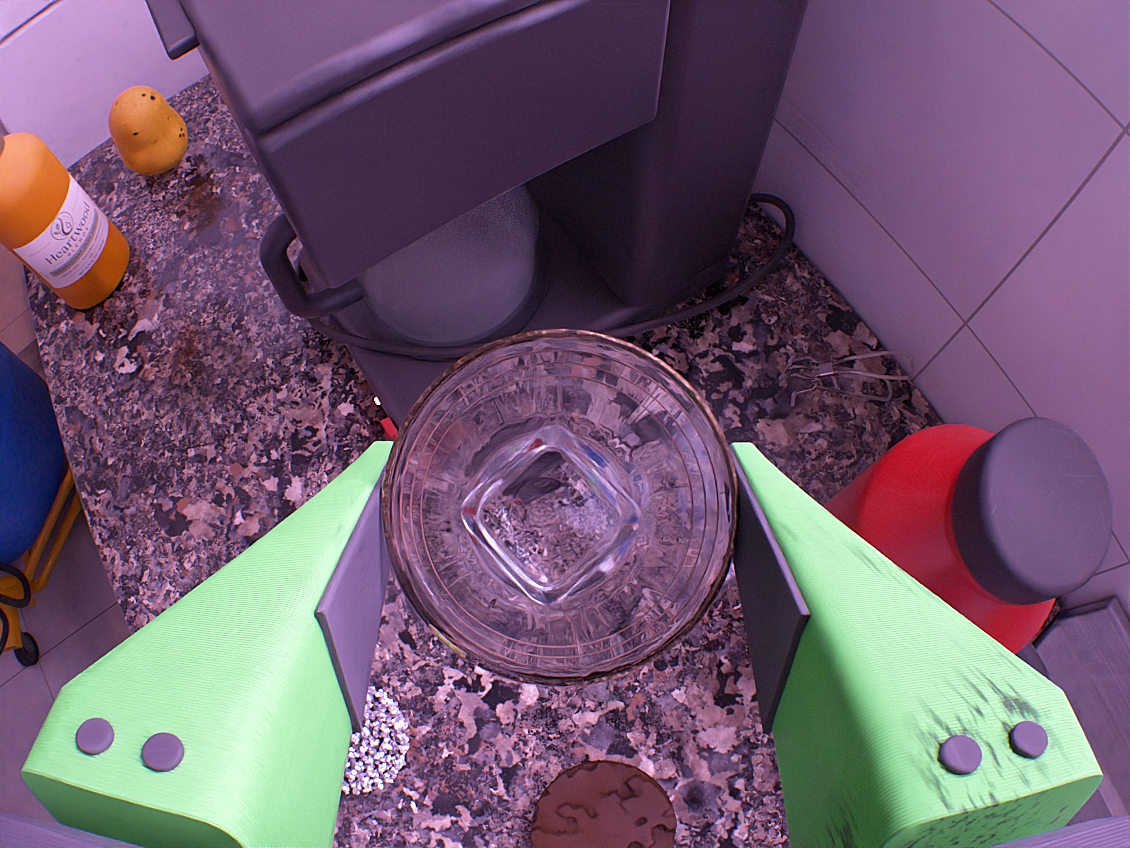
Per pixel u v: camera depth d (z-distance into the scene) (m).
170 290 0.546
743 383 0.512
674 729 0.433
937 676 0.064
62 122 0.589
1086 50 0.235
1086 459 0.221
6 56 0.475
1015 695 0.060
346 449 0.498
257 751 0.059
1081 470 0.220
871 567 0.084
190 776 0.053
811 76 0.424
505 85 0.239
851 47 0.376
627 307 0.489
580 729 0.434
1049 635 0.449
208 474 0.492
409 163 0.245
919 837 0.051
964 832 0.052
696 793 0.418
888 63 0.359
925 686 0.063
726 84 0.314
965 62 0.309
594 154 0.388
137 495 0.486
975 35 0.291
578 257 0.502
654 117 0.309
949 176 0.371
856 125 0.417
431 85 0.219
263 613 0.075
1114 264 0.291
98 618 1.329
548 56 0.238
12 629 1.184
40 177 0.414
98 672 0.062
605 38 0.245
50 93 0.549
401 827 0.411
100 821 0.053
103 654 1.302
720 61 0.295
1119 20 0.208
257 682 0.065
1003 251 0.364
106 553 0.470
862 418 0.503
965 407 0.473
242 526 0.479
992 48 0.286
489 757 0.428
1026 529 0.213
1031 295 0.361
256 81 0.189
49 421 1.298
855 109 0.408
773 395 0.509
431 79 0.217
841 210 0.483
